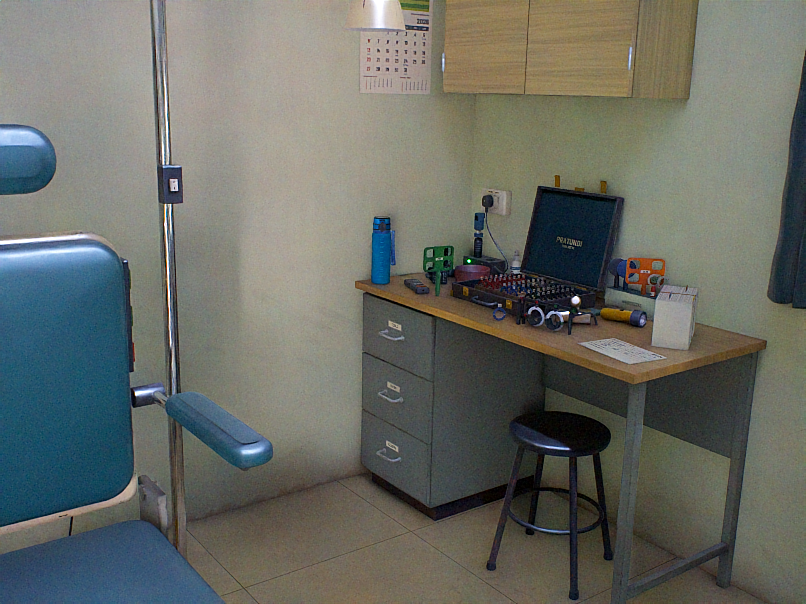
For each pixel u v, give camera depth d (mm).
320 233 2967
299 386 3043
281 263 2901
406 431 2929
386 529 2876
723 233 2477
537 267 2961
